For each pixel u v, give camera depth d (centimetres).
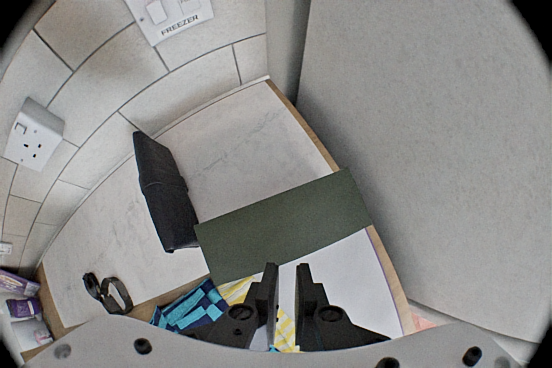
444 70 7.1
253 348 5.0
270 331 6.1
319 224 16.2
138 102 19.6
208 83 24.7
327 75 21.6
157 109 23.2
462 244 12.0
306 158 26.3
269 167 26.1
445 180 12.6
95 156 21.0
